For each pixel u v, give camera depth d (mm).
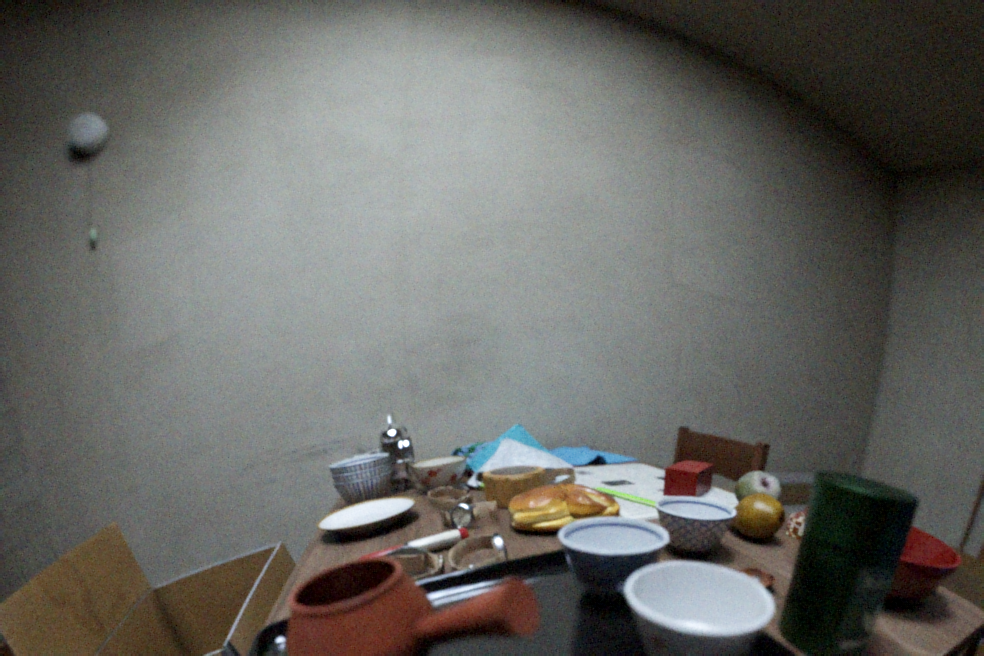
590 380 1142
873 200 977
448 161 563
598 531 363
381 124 406
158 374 530
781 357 1358
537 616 207
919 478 1655
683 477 637
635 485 732
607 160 698
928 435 1523
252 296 570
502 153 597
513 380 1046
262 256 516
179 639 571
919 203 898
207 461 742
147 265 331
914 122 477
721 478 1585
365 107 347
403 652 215
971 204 694
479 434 1097
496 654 276
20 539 415
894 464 1757
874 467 1874
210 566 557
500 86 430
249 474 830
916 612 358
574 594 350
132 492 639
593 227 838
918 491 1684
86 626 302
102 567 350
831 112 614
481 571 360
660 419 1322
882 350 1534
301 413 822
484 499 657
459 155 561
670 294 1057
